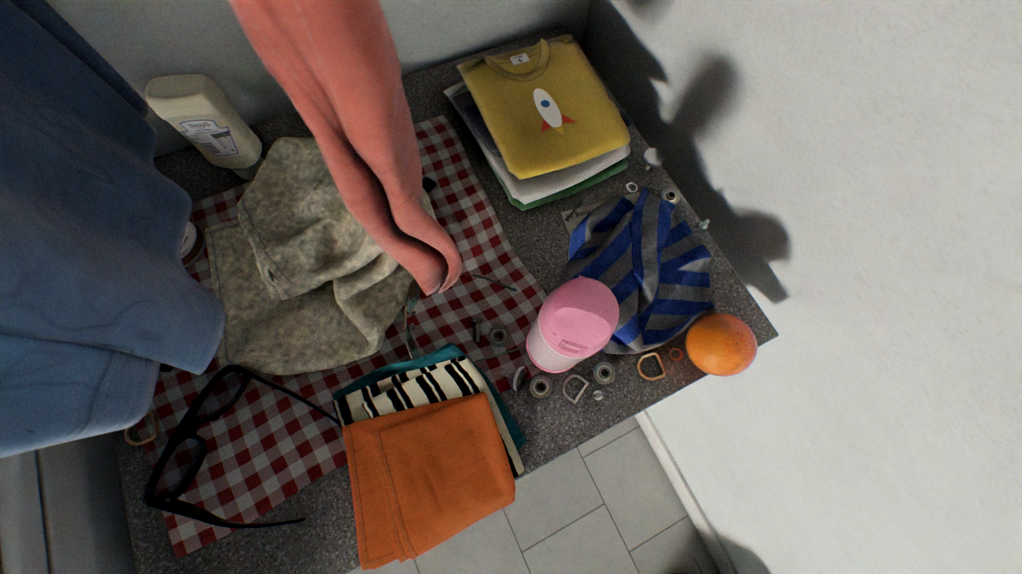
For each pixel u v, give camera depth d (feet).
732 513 3.280
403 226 0.844
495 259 1.757
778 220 1.711
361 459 1.455
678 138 2.064
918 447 1.550
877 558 1.993
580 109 1.783
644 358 1.649
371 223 0.802
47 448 1.354
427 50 2.062
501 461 1.457
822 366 1.816
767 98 1.531
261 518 1.400
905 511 1.726
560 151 1.704
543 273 1.751
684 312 1.717
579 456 4.276
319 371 1.569
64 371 0.645
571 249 1.784
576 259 1.734
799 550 2.601
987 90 0.994
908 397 1.505
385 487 1.425
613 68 2.318
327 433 1.496
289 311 1.575
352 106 0.531
